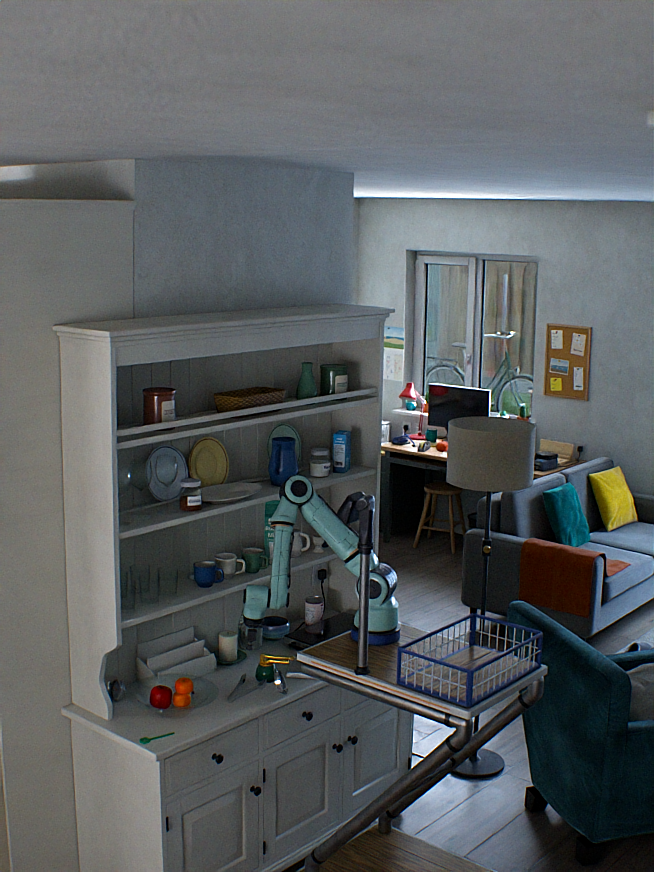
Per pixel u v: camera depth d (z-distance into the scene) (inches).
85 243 137.31
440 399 333.66
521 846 167.55
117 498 133.56
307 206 168.12
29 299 131.97
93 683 140.68
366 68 55.14
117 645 136.44
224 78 59.94
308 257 169.81
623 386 302.30
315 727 156.58
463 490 341.39
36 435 135.38
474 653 143.73
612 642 253.94
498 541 253.31
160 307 148.23
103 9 39.58
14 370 131.65
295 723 152.84
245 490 156.16
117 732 136.49
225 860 145.36
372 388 170.30
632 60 48.80
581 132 87.87
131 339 131.34
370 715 166.78
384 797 137.47
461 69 54.47
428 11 39.45
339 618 174.52
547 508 261.76
